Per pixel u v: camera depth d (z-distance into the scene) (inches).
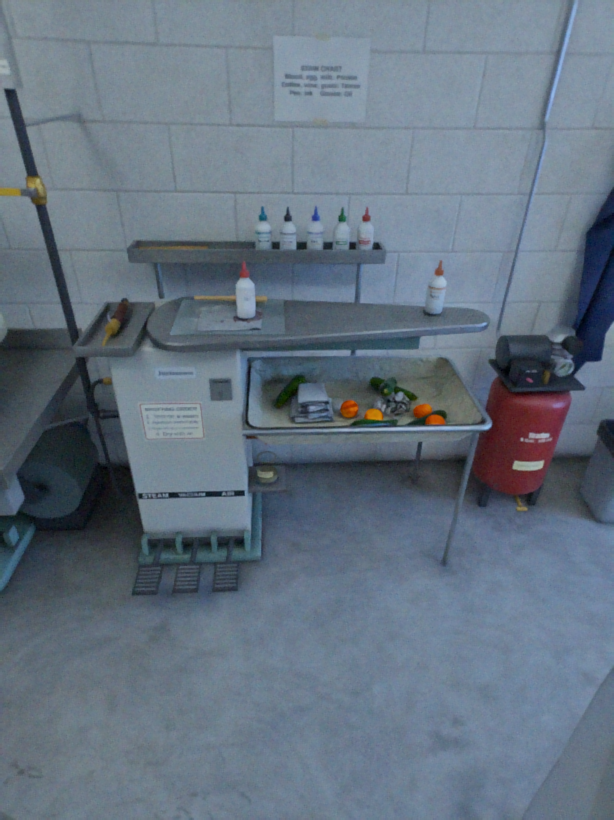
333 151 69.63
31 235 73.24
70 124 66.28
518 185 73.49
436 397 77.21
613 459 81.79
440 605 72.70
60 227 72.86
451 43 64.09
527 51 65.07
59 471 74.61
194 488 72.81
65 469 74.97
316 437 65.51
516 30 63.86
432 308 65.69
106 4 60.22
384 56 64.34
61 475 75.03
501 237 77.33
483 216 75.49
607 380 92.46
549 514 88.44
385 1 61.52
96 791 53.64
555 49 65.17
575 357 83.99
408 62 64.83
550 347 76.89
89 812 52.19
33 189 52.40
